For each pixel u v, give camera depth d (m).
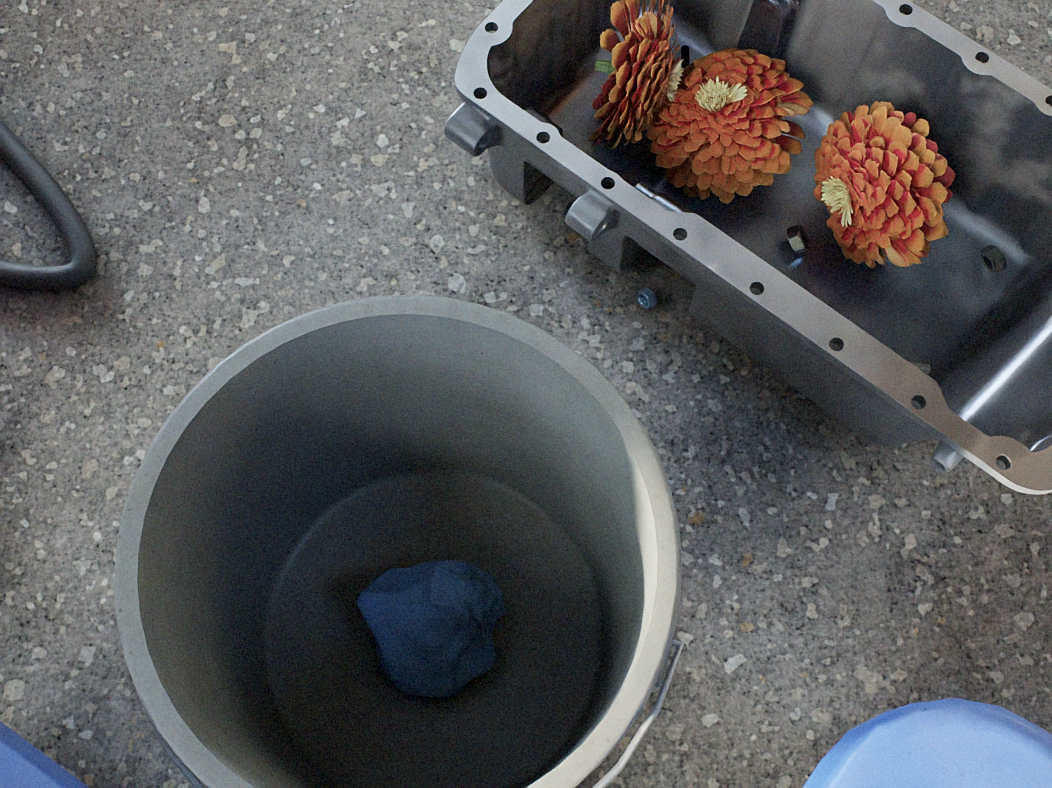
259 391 0.588
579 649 0.749
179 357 0.819
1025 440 0.697
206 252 0.844
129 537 0.534
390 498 0.781
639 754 0.733
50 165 0.867
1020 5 0.902
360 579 0.764
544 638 0.751
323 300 0.831
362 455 0.735
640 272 0.836
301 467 0.697
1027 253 0.825
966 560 0.769
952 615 0.758
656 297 0.818
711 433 0.798
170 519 0.569
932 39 0.744
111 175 0.864
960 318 0.816
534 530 0.773
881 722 0.473
